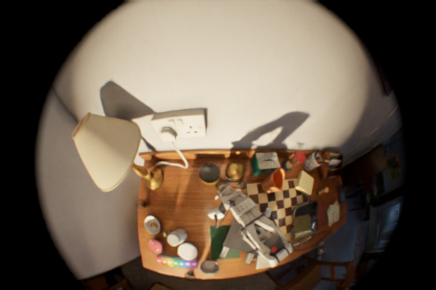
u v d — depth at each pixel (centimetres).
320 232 35.3
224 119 30.2
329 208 40.3
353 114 18.3
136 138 20.4
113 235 27.7
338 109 19.8
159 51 10.1
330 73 10.5
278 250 13.0
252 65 15.1
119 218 37.2
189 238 35.3
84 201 16.5
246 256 32.9
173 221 37.6
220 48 11.9
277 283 47.6
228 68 16.0
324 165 45.7
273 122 31.3
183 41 9.6
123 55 7.2
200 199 42.4
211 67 15.6
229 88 20.6
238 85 19.9
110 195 34.7
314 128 32.1
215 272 27.1
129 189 52.3
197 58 13.4
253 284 67.4
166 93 19.8
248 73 16.9
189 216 39.2
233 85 19.9
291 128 33.6
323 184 47.5
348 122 23.4
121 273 45.2
